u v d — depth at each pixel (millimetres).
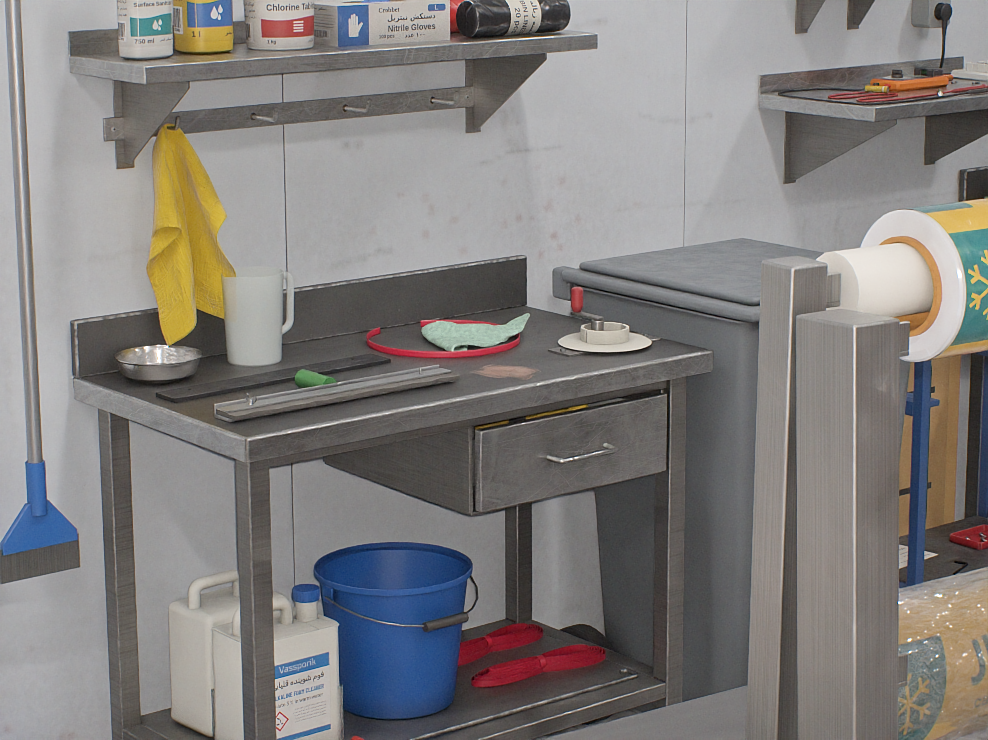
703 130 4898
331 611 4184
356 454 4257
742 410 4301
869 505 1863
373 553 4364
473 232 4560
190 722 4139
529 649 4554
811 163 5017
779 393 1927
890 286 1946
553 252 4697
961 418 5583
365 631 4142
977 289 1954
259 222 4247
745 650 4435
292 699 3976
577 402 4125
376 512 4527
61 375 4046
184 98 4106
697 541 4465
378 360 4133
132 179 4069
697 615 4507
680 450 4290
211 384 3959
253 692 3784
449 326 4323
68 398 4062
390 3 4123
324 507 4447
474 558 4702
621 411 4167
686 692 4577
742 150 4979
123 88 4014
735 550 4386
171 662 4157
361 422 3772
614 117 4737
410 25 4155
